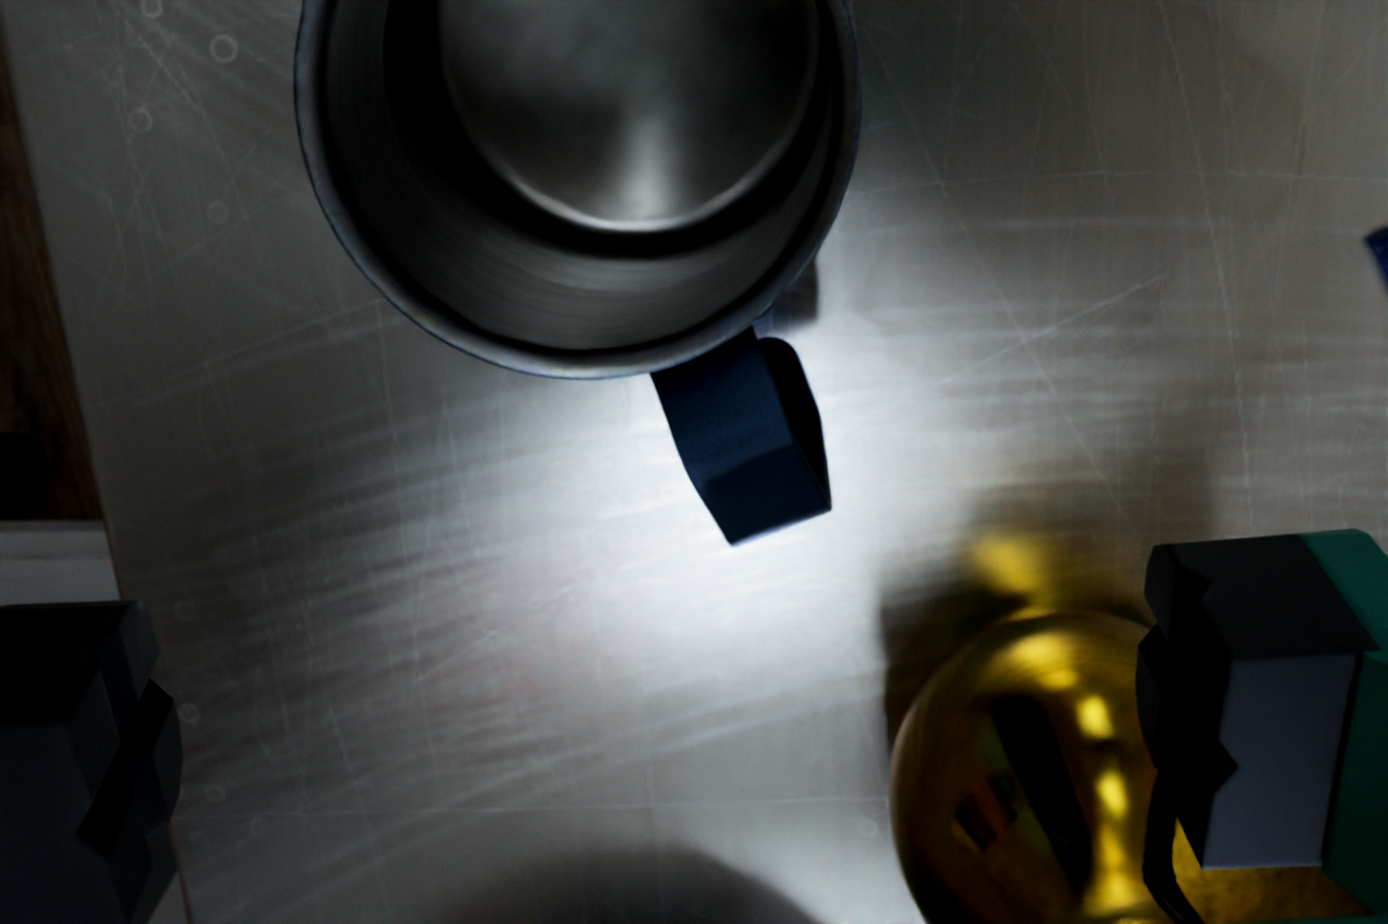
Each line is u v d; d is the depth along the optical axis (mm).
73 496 1229
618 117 329
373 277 230
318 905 399
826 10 217
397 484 360
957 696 337
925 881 328
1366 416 348
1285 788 106
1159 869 284
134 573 369
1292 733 103
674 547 363
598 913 398
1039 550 361
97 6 326
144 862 112
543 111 329
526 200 334
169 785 118
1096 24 321
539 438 355
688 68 325
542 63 325
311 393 353
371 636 373
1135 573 362
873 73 326
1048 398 349
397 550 365
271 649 375
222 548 367
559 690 377
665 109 328
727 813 387
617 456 356
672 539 363
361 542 365
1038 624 348
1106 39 322
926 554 362
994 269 339
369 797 388
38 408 1205
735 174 332
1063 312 342
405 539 364
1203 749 109
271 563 367
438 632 372
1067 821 300
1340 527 357
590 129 330
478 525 363
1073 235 336
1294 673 101
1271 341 343
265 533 365
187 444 358
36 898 107
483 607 370
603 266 319
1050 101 327
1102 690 320
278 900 399
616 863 393
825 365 347
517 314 251
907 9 321
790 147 329
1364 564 109
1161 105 326
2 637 109
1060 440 352
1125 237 336
